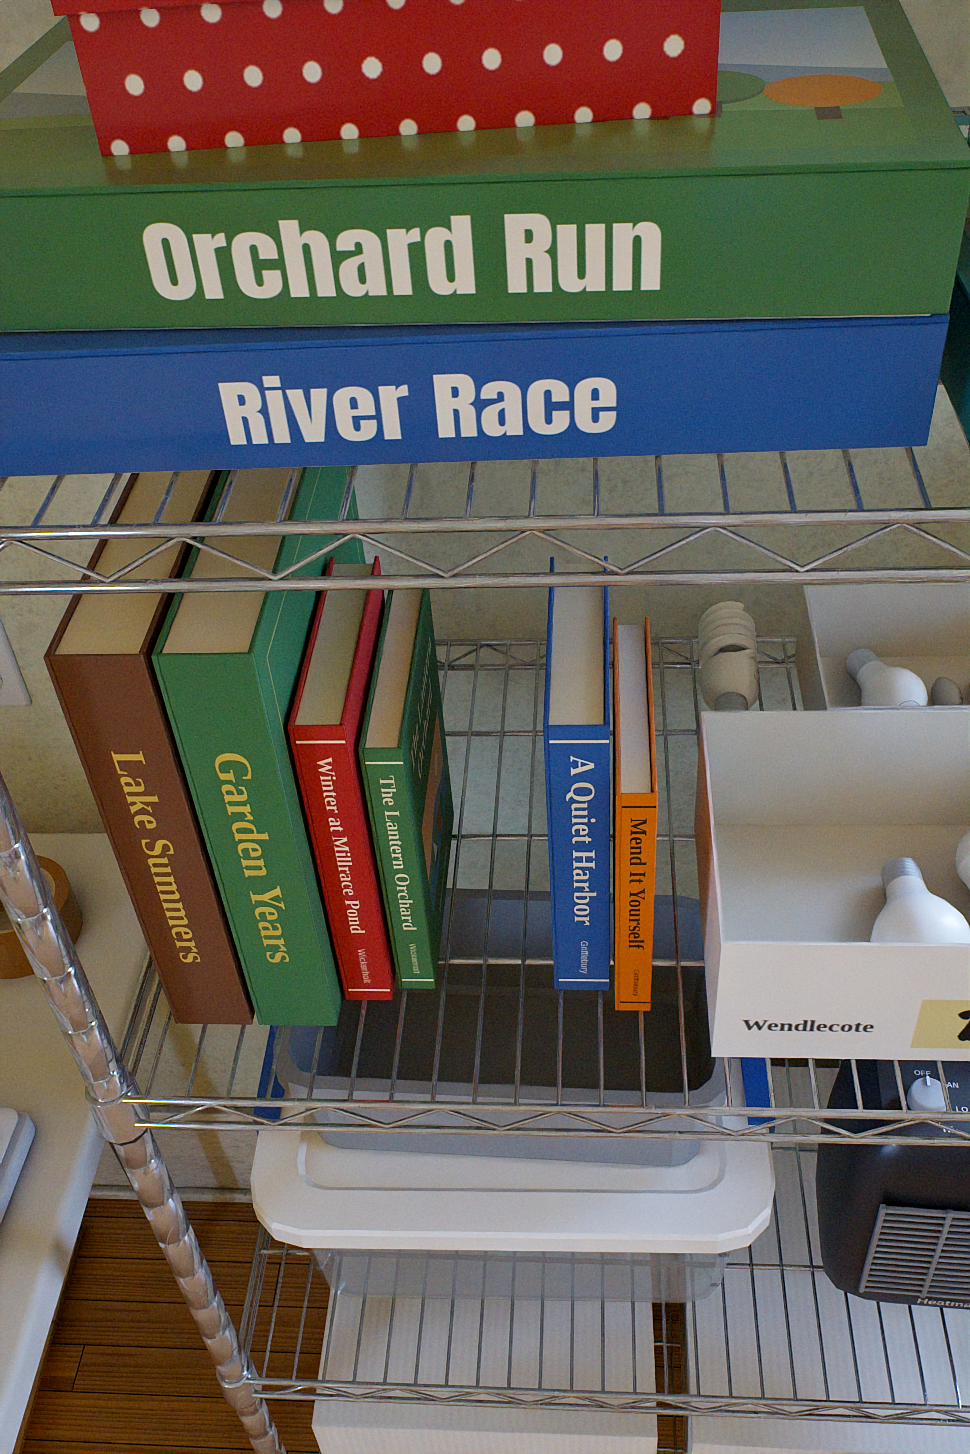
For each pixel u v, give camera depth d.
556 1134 0.812
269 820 0.723
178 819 0.727
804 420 0.528
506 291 0.501
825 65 0.537
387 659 0.785
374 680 0.767
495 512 1.095
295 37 0.486
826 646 1.070
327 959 0.819
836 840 0.932
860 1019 0.778
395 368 0.521
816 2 0.603
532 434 0.537
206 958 0.808
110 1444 1.608
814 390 0.519
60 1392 1.657
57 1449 1.608
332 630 0.768
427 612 0.832
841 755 0.898
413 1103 0.802
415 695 0.776
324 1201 1.019
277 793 0.708
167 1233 0.926
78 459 0.555
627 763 0.736
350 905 0.798
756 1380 1.219
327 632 0.767
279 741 0.700
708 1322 1.261
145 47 0.488
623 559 1.118
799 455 1.042
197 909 0.777
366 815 0.768
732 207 0.472
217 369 0.525
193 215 0.494
